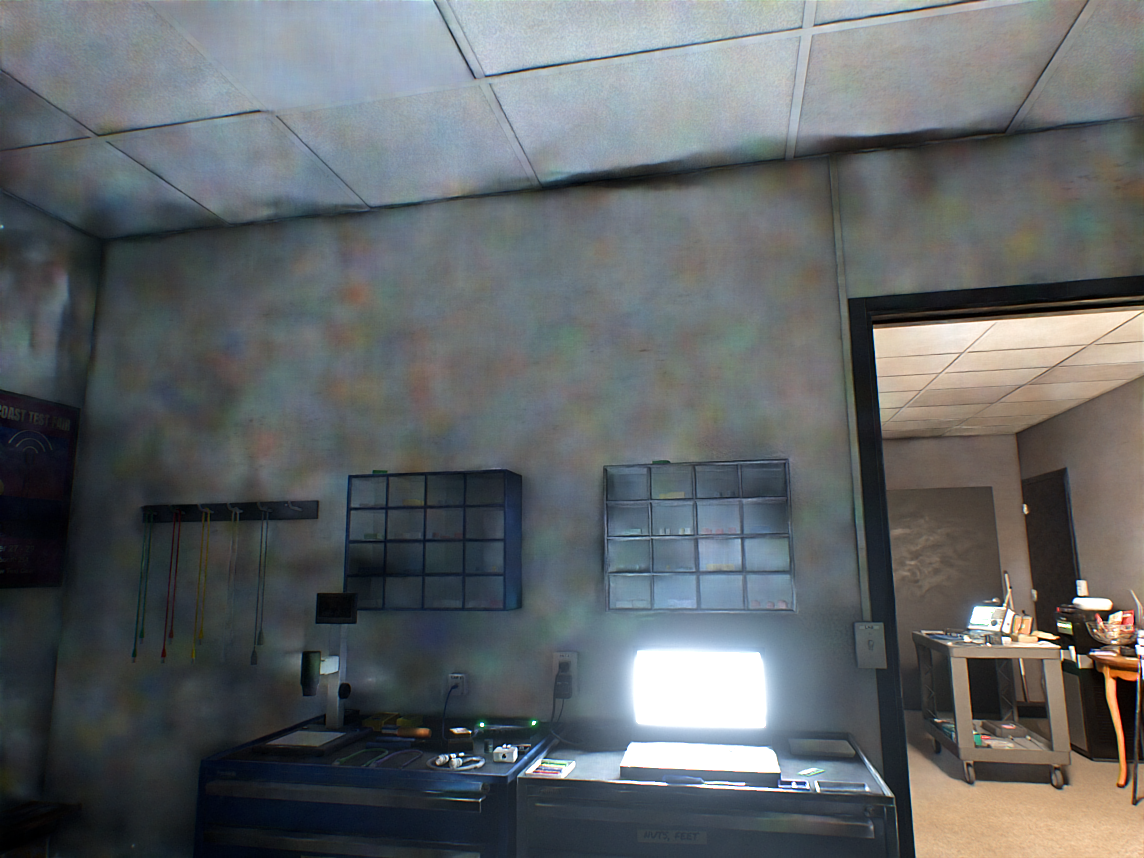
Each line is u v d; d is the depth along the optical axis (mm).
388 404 2402
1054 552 6335
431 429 2355
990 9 1642
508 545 2093
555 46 1748
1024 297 2034
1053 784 4497
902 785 1904
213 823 1712
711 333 2211
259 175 2312
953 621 6830
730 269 2231
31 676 2415
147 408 2600
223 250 2641
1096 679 5123
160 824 2332
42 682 2453
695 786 1495
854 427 2067
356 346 2462
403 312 2445
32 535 2426
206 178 2327
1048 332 3975
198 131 2076
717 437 2157
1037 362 4572
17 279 2428
